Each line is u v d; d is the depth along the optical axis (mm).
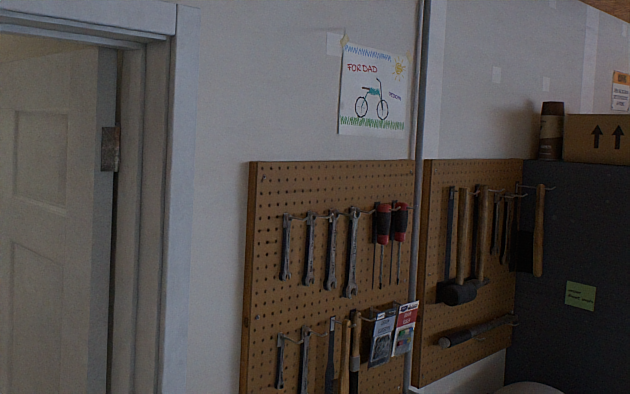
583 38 2211
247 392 1142
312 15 1232
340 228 1296
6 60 1874
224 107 1093
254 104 1141
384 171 1390
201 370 1097
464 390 1773
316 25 1242
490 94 1762
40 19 856
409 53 1468
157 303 1023
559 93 2097
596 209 1739
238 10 1100
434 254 1561
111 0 910
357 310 1356
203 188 1073
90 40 977
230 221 1120
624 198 1684
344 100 1314
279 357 1194
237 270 1140
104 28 924
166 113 1010
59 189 1224
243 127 1127
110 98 1112
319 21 1248
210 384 1114
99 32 942
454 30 1605
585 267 1761
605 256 1721
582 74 2226
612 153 1758
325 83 1273
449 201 1593
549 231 1839
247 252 1143
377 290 1402
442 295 1565
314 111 1255
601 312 1728
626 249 1680
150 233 1037
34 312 1319
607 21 2364
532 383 1710
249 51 1124
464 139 1678
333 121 1298
